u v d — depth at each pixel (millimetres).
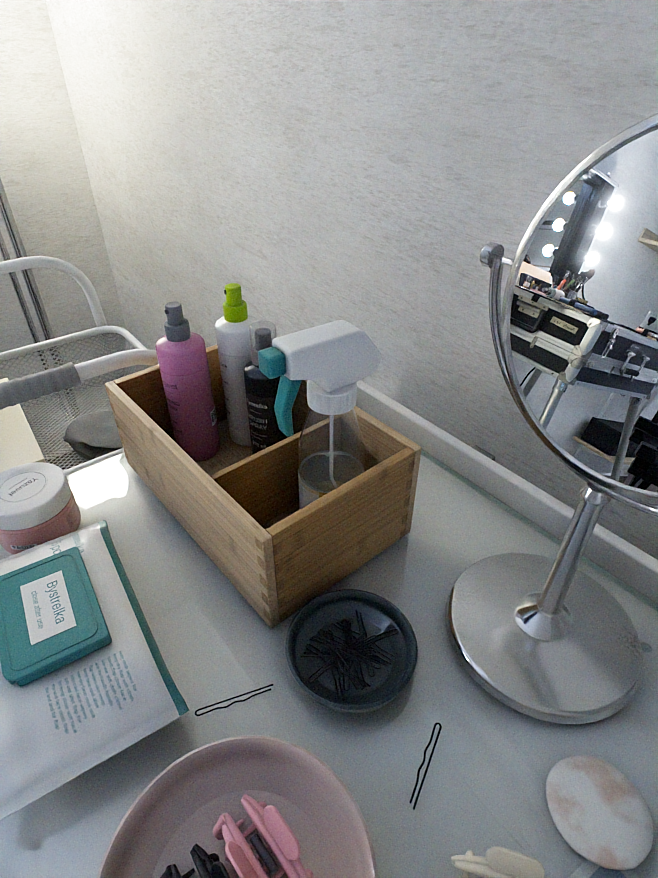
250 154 792
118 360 528
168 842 287
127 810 309
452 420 674
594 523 316
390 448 432
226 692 364
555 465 576
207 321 1143
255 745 308
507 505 499
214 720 350
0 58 1163
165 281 1242
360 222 667
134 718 316
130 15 908
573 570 341
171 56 858
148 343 1519
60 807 311
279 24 645
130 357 534
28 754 293
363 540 422
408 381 710
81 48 1112
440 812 308
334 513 376
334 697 347
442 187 553
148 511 501
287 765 309
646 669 377
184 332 463
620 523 541
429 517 494
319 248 750
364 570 446
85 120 1247
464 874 276
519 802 312
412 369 695
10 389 478
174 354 460
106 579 375
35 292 1109
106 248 1487
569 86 424
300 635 381
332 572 413
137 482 533
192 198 985
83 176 1369
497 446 631
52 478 451
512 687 347
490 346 583
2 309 1398
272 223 816
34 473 456
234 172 844
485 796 315
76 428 704
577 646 364
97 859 291
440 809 310
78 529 483
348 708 330
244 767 311
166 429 547
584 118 425
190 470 392
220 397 574
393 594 427
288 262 822
